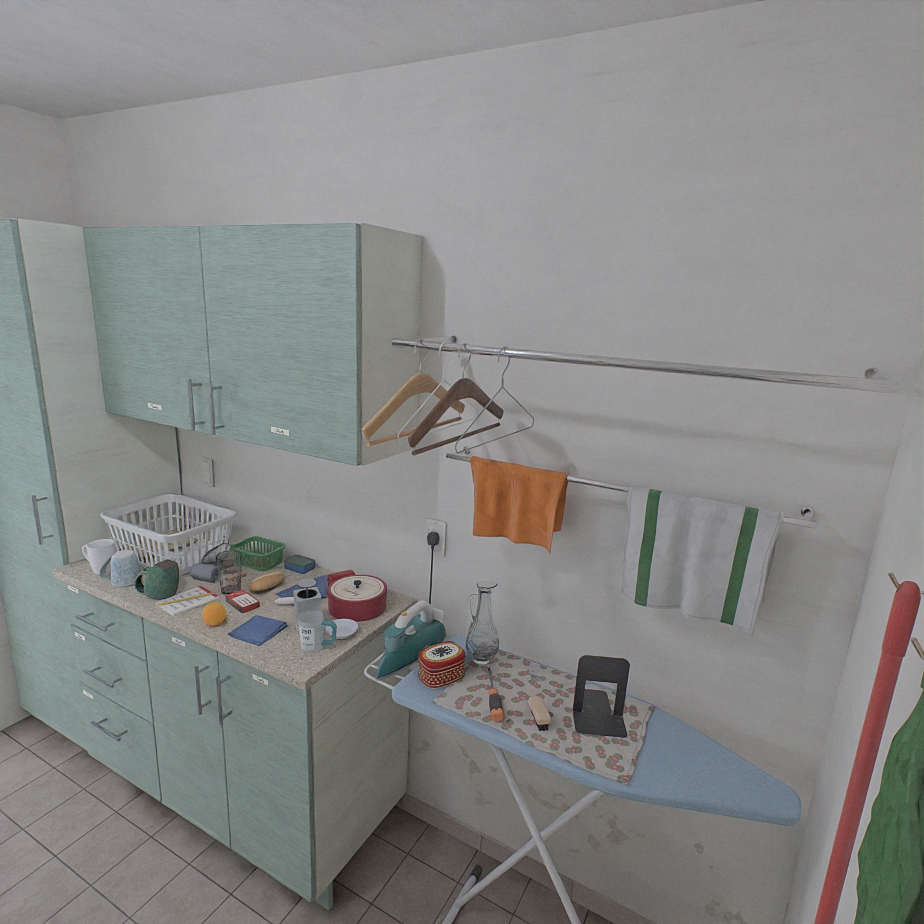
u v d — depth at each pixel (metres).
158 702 1.937
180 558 2.083
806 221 1.230
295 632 1.735
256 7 1.318
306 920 1.807
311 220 1.843
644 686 1.633
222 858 1.989
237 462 2.258
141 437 2.255
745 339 1.330
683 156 1.312
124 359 1.979
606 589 1.626
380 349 1.583
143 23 1.433
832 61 1.157
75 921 1.781
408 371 1.716
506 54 1.451
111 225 2.315
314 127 1.765
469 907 1.867
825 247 1.224
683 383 1.413
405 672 2.006
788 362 1.299
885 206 1.164
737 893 1.632
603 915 1.856
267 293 1.607
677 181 1.328
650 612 1.578
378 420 1.322
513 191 1.514
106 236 1.885
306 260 1.517
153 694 1.941
